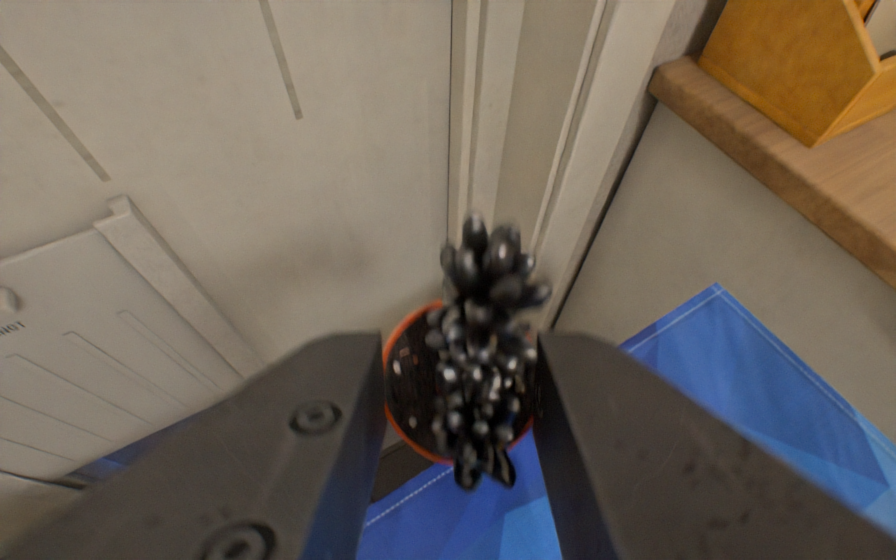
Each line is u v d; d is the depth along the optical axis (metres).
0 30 0.254
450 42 0.403
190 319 0.469
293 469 0.062
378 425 0.099
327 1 0.327
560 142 0.403
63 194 0.337
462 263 0.068
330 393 0.079
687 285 0.476
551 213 0.473
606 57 0.331
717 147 0.369
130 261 0.381
